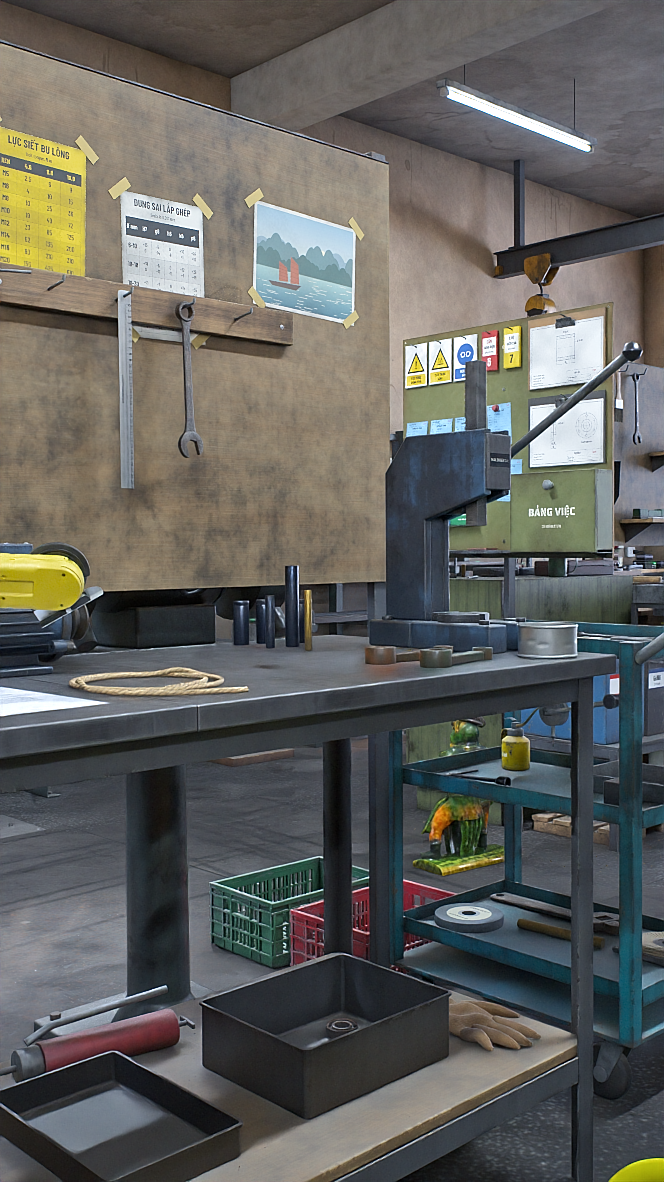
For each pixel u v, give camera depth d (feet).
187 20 18.121
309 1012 6.332
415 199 23.642
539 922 8.207
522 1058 5.903
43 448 6.148
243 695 4.467
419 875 12.016
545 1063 5.877
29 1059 5.597
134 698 4.402
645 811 6.865
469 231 24.799
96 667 5.573
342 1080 5.412
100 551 6.397
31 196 6.070
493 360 13.797
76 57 18.306
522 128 22.908
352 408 7.682
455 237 24.497
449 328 24.424
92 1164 4.906
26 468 6.083
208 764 18.294
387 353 7.896
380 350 7.850
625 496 15.427
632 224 22.899
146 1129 5.199
